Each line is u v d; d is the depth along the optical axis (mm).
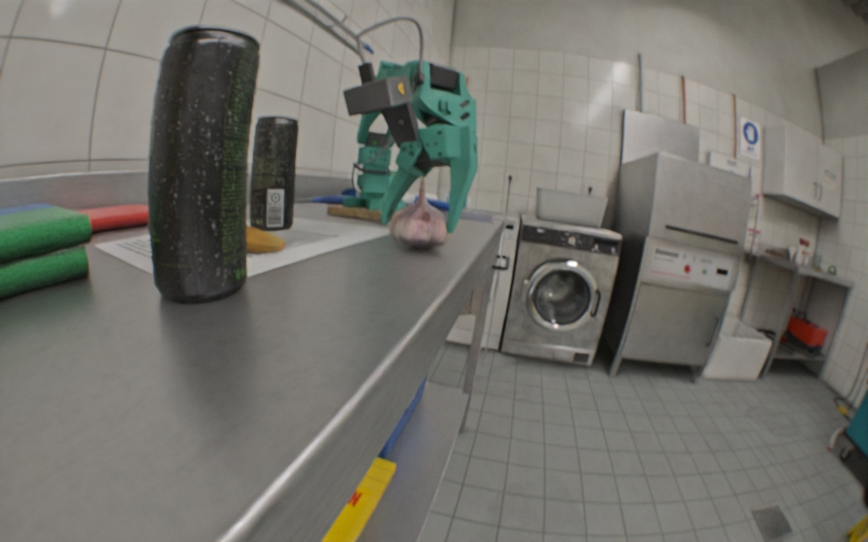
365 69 219
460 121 287
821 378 1097
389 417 107
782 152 1295
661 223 1385
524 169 2248
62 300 86
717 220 1266
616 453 1021
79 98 248
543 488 887
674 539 542
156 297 118
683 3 1494
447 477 948
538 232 1704
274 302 138
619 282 1786
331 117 988
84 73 239
